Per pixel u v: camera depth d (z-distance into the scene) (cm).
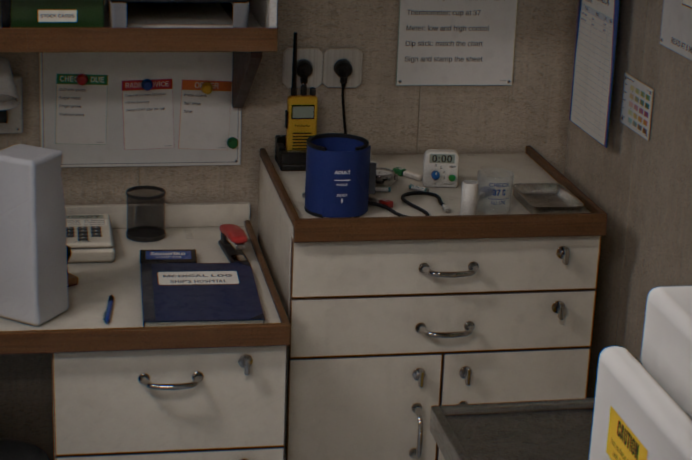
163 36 274.9
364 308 284.7
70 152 314.2
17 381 327.6
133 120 314.7
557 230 285.0
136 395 269.0
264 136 321.8
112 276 291.2
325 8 316.0
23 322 265.8
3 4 271.7
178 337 264.2
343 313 284.2
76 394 266.8
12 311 266.0
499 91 328.7
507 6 322.8
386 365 289.1
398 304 285.8
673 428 119.7
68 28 271.3
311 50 316.8
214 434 274.1
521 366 294.6
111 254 297.7
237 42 277.9
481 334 290.9
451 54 323.7
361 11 317.7
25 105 310.2
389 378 290.0
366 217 277.7
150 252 301.0
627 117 297.0
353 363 287.6
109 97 312.4
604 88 299.6
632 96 294.1
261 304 280.2
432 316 287.8
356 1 316.8
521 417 202.0
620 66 301.3
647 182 288.5
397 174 311.5
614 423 131.3
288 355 286.8
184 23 283.7
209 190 323.0
